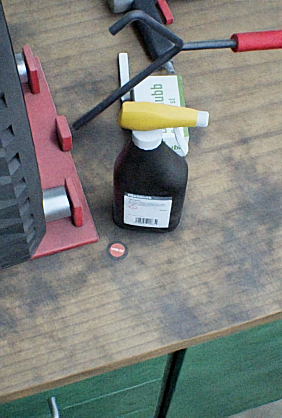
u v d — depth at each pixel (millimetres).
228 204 1031
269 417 1778
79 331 934
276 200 1036
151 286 967
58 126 1026
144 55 1157
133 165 862
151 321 943
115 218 990
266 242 1004
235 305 958
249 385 1432
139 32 1180
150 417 1390
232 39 978
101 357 918
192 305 956
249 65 1154
